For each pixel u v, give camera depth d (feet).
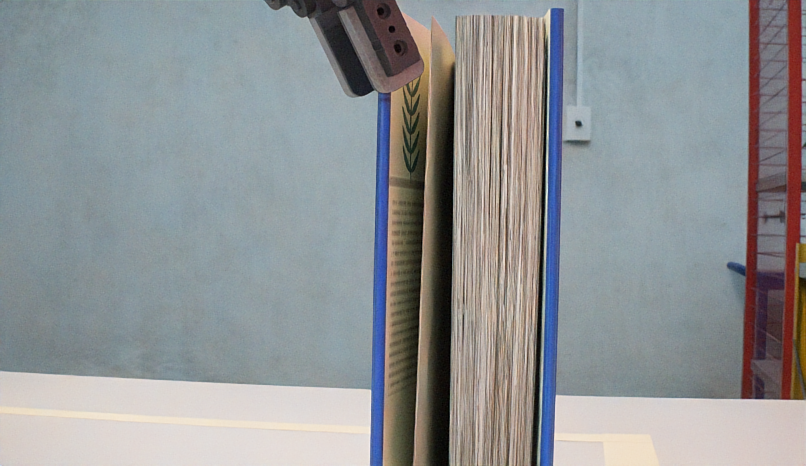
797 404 3.989
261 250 16.622
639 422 3.604
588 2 16.074
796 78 9.846
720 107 15.862
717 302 15.871
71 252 16.963
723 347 15.861
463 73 1.802
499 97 1.794
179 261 16.765
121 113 16.869
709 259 15.884
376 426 1.803
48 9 17.009
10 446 2.946
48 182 17.006
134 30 16.847
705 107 15.887
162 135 16.795
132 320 16.852
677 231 15.936
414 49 1.777
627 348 16.018
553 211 1.792
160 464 2.816
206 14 16.717
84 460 2.821
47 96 17.008
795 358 9.245
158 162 16.802
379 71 1.777
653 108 15.972
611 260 16.043
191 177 16.743
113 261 16.885
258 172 16.626
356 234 16.461
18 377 4.243
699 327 15.900
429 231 1.866
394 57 1.761
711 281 15.880
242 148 16.653
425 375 1.879
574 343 16.104
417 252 1.997
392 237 1.840
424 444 1.896
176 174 16.770
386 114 1.802
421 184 2.011
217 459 2.905
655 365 15.972
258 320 16.628
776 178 11.082
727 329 15.854
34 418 3.384
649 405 3.961
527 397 1.809
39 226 17.024
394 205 1.847
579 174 16.094
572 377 16.107
